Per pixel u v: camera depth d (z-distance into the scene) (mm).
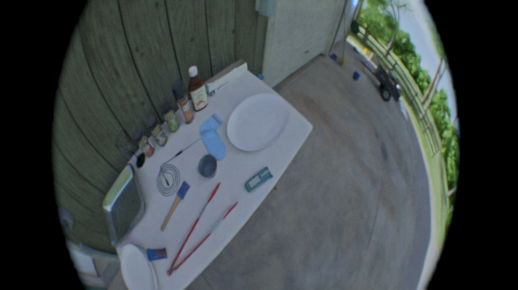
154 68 442
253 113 666
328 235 1093
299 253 1020
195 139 581
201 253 387
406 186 1382
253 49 922
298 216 1174
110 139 361
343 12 2016
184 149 547
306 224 1142
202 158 502
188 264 359
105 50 170
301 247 1045
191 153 550
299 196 1261
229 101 697
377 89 2786
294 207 1211
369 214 1180
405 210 1152
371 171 1460
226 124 631
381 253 914
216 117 639
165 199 448
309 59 2434
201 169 502
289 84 1997
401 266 669
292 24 1278
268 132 625
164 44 418
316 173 1383
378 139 1778
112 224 304
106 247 404
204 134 581
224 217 436
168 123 522
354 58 3441
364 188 1337
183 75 607
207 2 443
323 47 2730
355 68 2976
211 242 410
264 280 901
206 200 474
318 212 1198
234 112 634
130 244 292
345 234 1090
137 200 403
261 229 1104
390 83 2204
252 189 495
